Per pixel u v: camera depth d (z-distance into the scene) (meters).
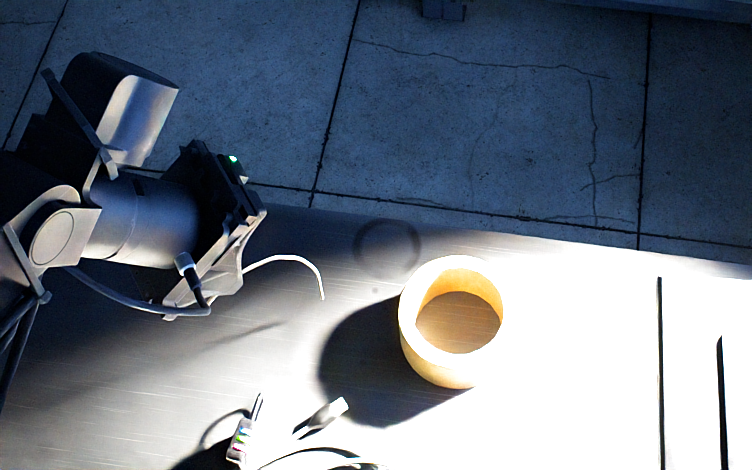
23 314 0.600
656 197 2.055
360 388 0.931
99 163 0.643
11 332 0.639
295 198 2.049
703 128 2.141
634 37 2.263
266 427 0.912
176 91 0.684
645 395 0.929
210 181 0.748
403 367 0.941
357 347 0.951
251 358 0.945
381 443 0.905
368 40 2.255
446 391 0.930
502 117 2.152
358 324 0.963
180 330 0.958
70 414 0.917
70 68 0.649
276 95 2.178
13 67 2.211
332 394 0.928
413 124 2.142
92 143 0.637
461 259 0.945
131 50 2.237
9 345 0.950
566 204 2.046
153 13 2.290
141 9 2.296
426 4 2.252
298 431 0.902
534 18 2.289
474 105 2.168
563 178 2.077
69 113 0.646
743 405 0.675
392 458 0.898
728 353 0.693
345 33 2.264
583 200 2.051
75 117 0.636
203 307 0.706
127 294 0.977
